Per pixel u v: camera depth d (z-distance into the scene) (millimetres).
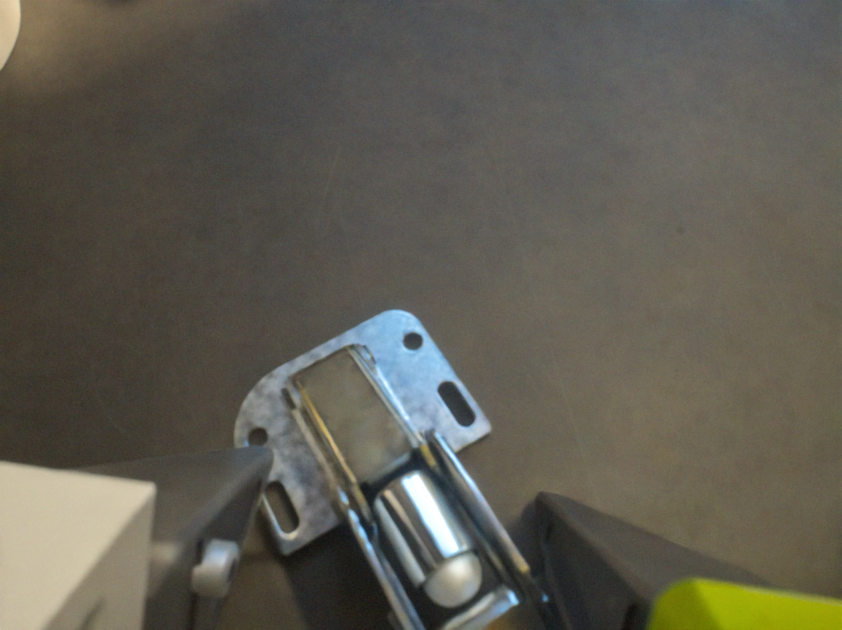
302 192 153
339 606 112
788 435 126
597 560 83
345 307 139
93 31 178
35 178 154
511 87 169
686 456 124
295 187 153
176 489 77
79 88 168
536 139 161
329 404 114
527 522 118
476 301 139
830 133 162
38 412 128
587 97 167
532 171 156
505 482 121
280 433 123
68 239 146
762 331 136
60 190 153
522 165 157
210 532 72
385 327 135
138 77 170
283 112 164
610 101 167
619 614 74
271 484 121
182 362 133
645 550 85
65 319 137
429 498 96
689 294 140
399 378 129
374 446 105
